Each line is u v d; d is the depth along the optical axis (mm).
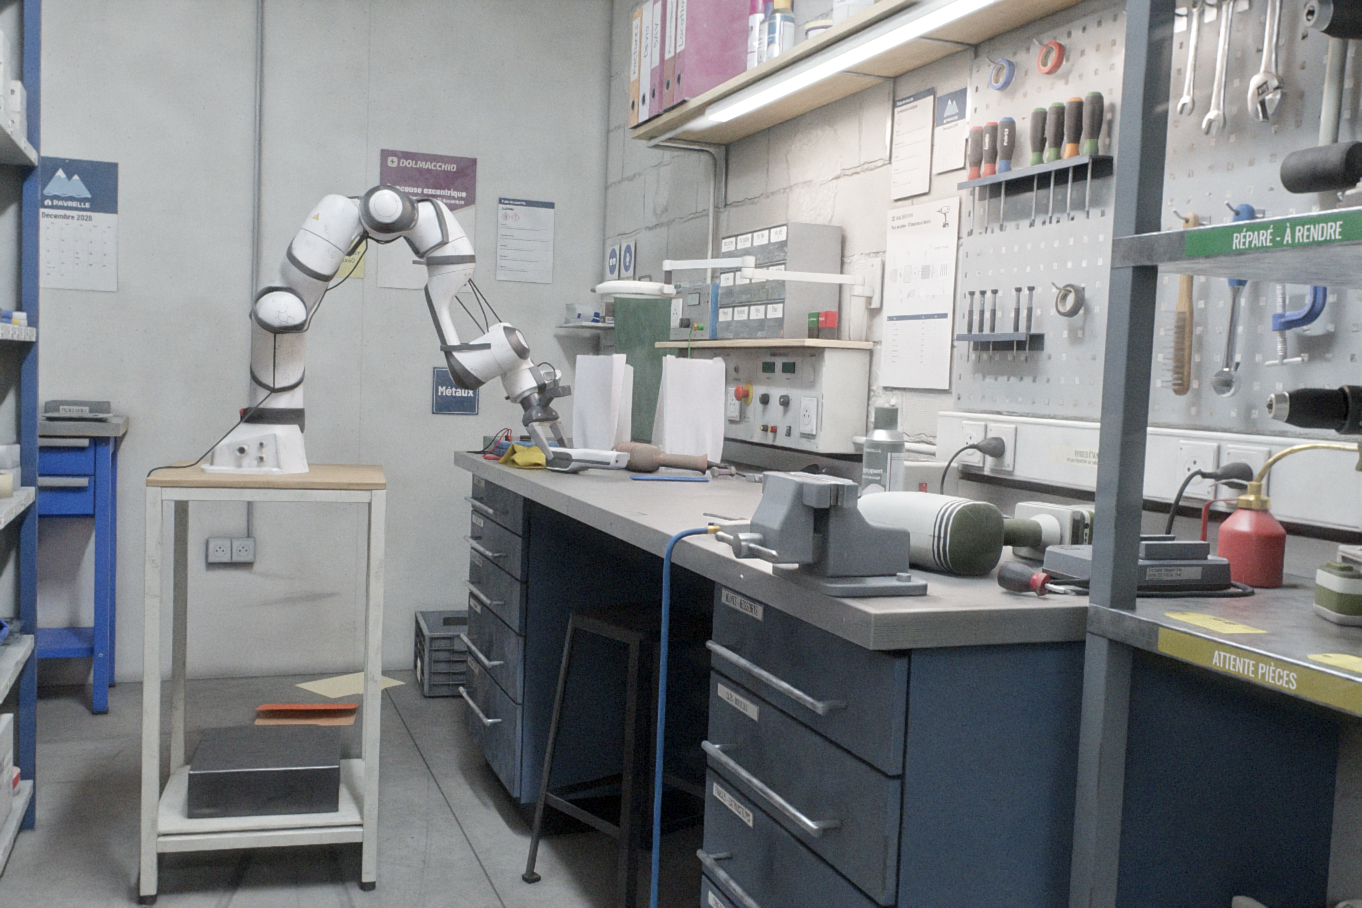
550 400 2871
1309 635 1205
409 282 4425
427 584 4536
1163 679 1457
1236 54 1809
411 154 4394
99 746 3506
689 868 2815
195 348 4195
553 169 4582
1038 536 1671
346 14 4284
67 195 4022
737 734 1714
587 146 4621
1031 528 1670
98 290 4075
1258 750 1519
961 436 2338
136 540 4176
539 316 4606
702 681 3071
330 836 2594
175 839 2518
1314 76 1658
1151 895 1476
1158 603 1352
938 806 1359
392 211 2657
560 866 2796
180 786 2779
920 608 1318
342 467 2881
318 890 2617
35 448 2820
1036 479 2140
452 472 4536
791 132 3182
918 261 2592
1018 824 1399
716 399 3057
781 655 1589
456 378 2793
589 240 4652
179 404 4191
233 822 2578
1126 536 1309
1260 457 1677
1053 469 2097
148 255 4122
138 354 4134
